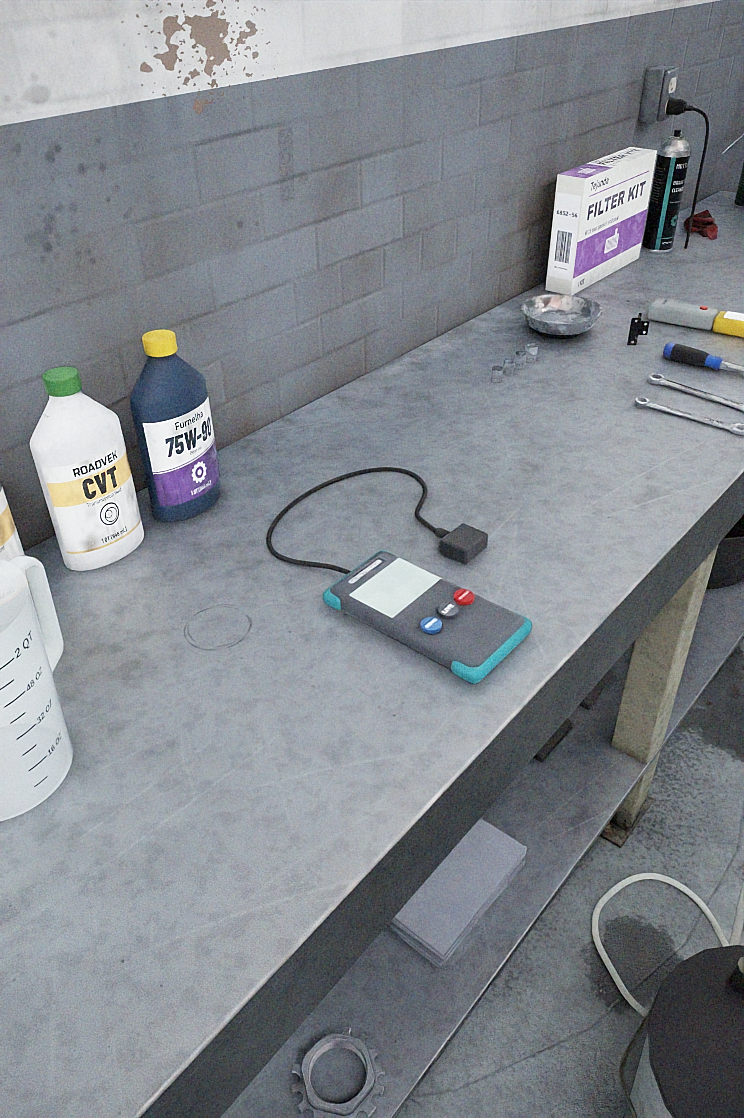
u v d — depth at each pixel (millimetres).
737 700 2029
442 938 1296
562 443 1219
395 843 697
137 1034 577
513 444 1219
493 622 871
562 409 1304
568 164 1689
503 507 1089
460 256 1523
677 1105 1008
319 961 668
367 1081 1153
